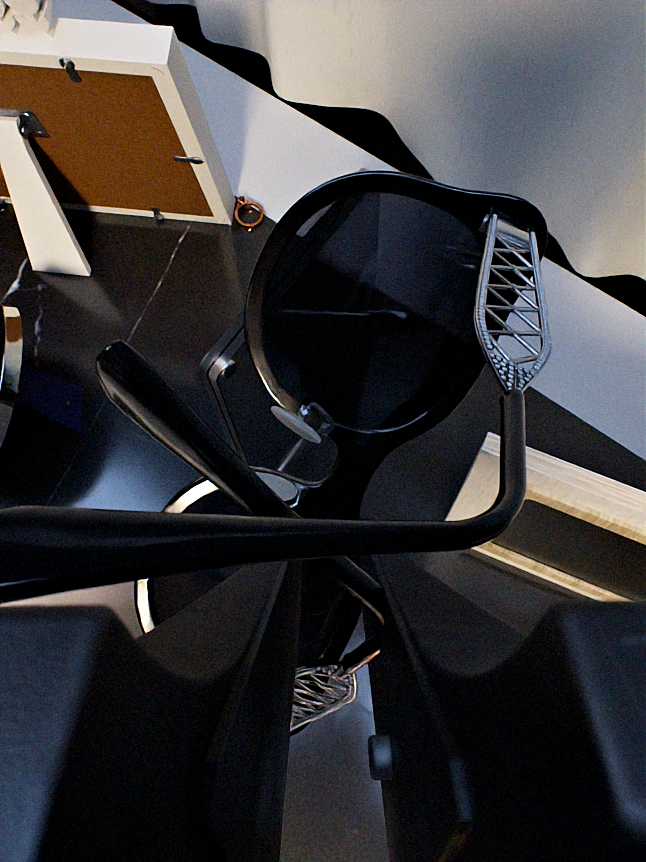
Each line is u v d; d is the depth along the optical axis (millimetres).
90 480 482
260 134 582
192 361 511
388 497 472
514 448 88
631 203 455
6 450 491
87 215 558
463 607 91
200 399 500
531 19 404
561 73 430
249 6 573
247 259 539
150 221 554
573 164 480
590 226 491
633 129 417
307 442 487
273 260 158
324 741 421
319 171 568
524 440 91
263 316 163
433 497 471
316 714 157
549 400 493
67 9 638
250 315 161
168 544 63
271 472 171
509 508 80
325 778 414
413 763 79
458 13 434
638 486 470
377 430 168
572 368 502
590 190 478
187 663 69
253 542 66
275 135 581
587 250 506
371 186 152
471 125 484
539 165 499
